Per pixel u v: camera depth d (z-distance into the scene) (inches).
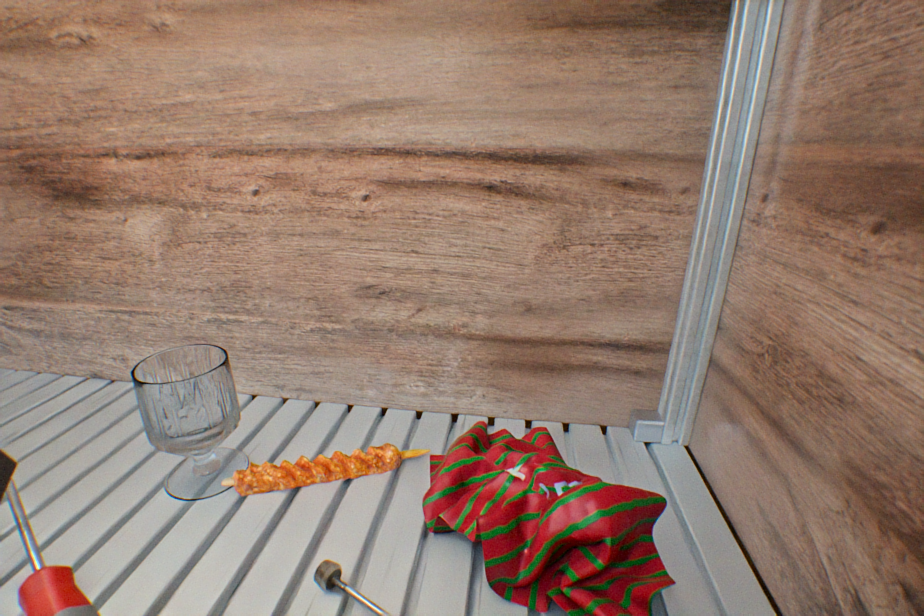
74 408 20.23
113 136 18.17
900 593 7.88
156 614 11.50
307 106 16.73
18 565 12.33
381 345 19.91
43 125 18.41
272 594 11.84
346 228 18.23
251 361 21.19
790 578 11.11
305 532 13.93
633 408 19.21
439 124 16.35
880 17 9.06
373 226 18.05
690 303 16.35
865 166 9.46
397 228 17.95
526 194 16.81
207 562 12.71
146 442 18.01
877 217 9.08
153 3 16.09
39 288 21.51
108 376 22.87
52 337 22.51
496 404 20.17
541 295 18.11
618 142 15.73
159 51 16.70
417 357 19.87
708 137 15.25
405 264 18.43
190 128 17.62
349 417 20.20
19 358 23.40
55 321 22.10
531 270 17.81
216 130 17.51
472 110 16.02
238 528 13.98
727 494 14.78
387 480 16.33
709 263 15.64
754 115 13.81
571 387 19.37
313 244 18.67
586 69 15.05
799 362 11.50
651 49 14.55
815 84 11.22
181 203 18.83
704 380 17.25
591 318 18.16
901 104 8.51
